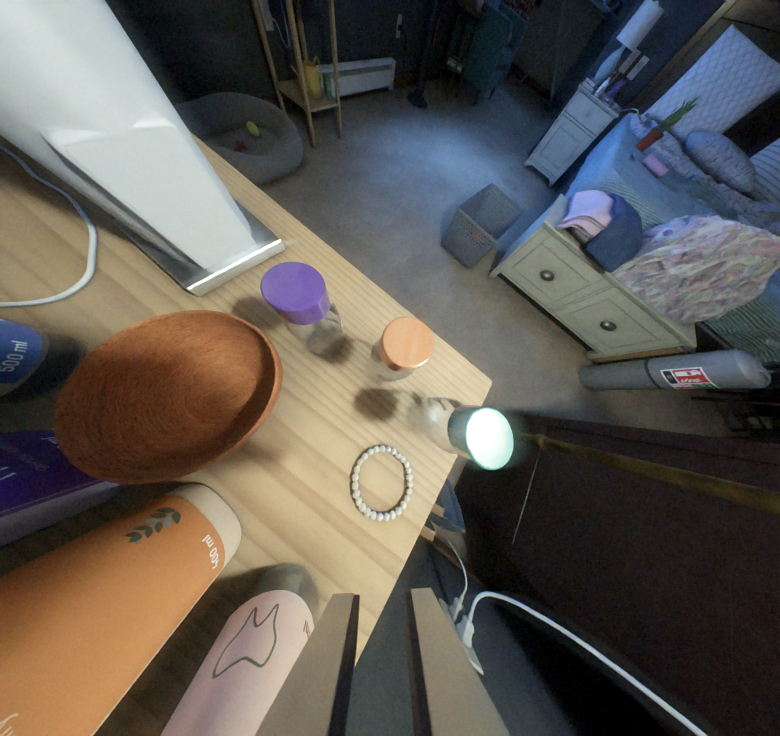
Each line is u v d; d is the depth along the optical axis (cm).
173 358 13.9
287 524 14.3
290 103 139.1
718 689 24.8
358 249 117.2
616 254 86.3
